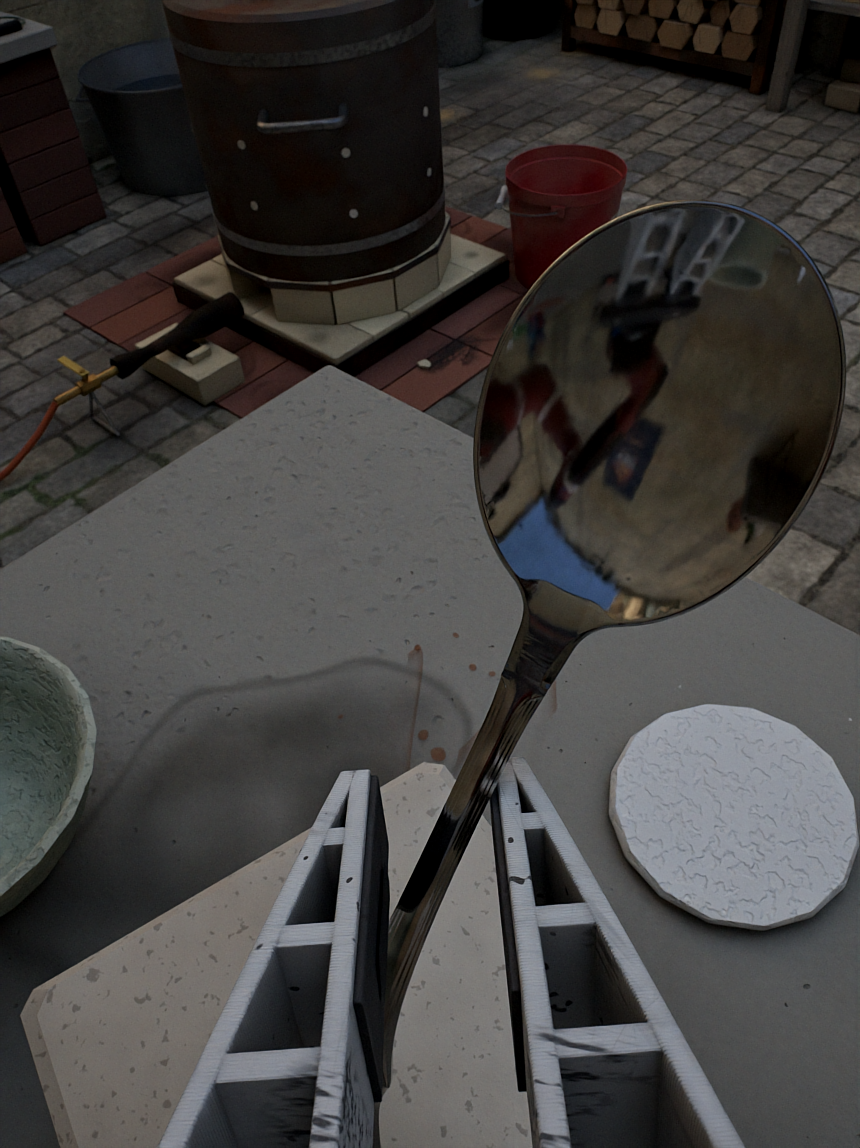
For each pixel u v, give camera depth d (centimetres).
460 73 320.4
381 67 163.4
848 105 278.0
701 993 25.1
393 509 39.3
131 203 260.8
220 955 20.1
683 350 11.2
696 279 10.7
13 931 27.3
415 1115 17.7
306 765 30.8
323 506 39.7
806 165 255.1
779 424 10.7
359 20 155.9
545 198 192.8
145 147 250.8
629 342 11.3
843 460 168.3
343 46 157.5
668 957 25.8
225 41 157.3
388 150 174.4
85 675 33.9
